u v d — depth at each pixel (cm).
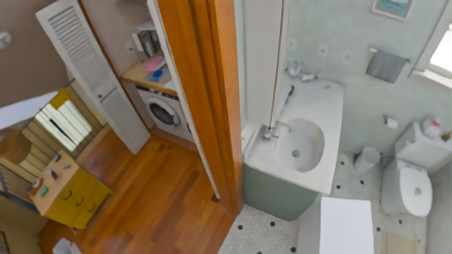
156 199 190.1
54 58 170.6
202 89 56.4
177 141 235.3
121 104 185.3
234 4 46.1
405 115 131.5
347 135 184.6
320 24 121.6
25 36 104.6
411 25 85.8
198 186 196.2
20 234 202.8
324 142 114.5
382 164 184.3
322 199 113.2
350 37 116.6
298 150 128.0
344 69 137.1
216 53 45.7
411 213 109.7
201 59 48.5
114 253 154.9
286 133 134.9
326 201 112.0
